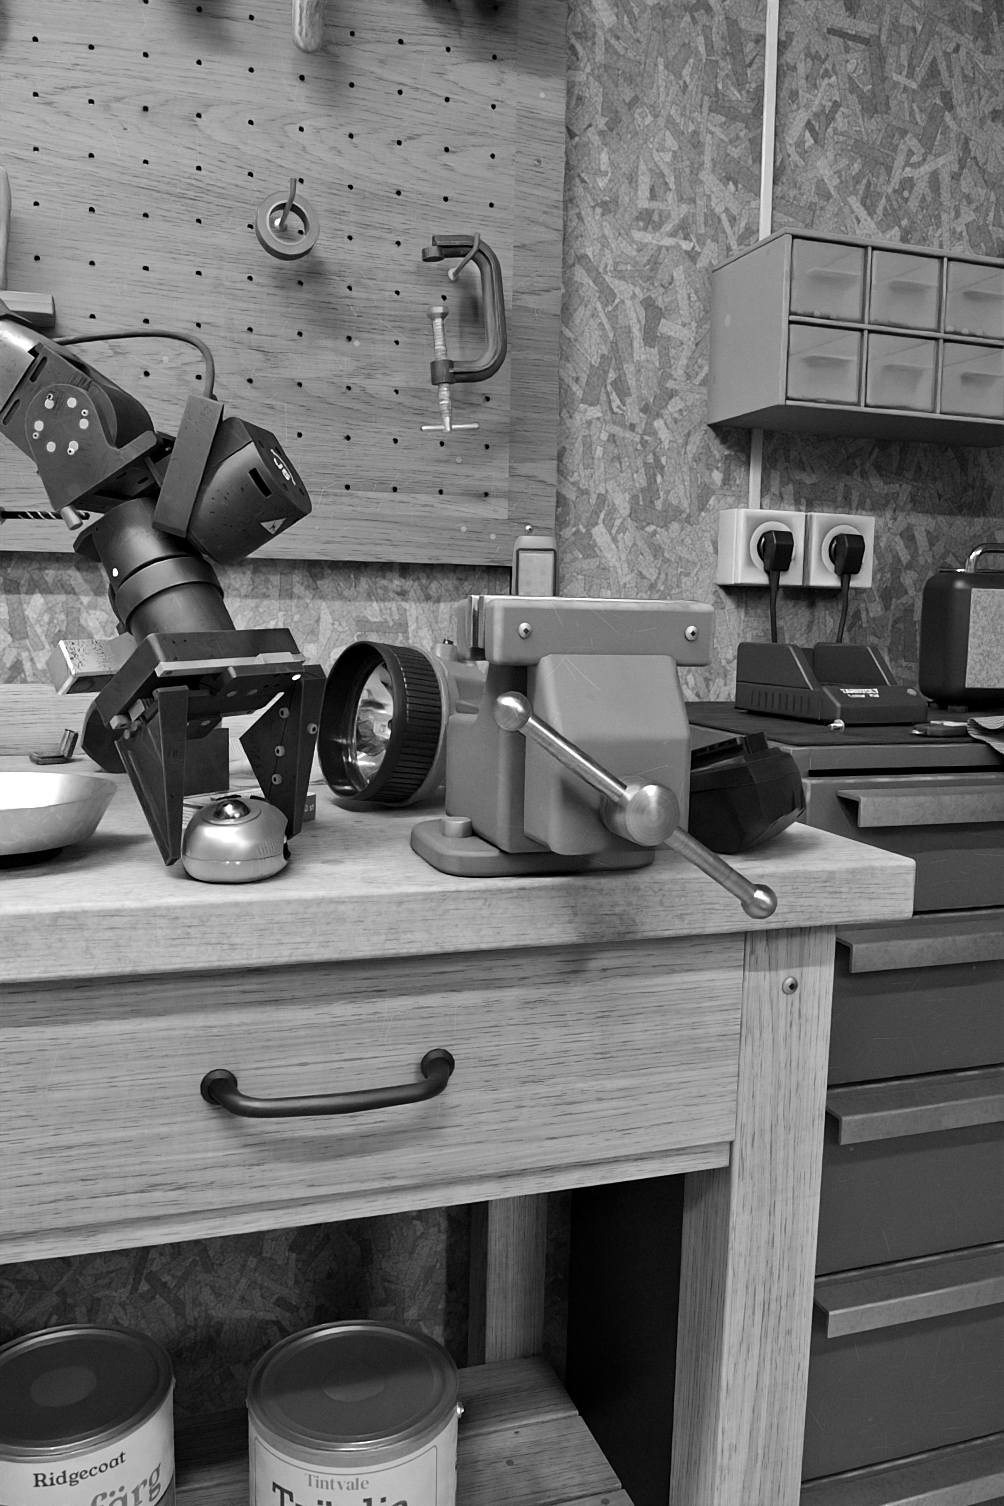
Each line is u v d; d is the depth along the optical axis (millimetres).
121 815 861
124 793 961
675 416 1373
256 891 642
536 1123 740
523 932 684
